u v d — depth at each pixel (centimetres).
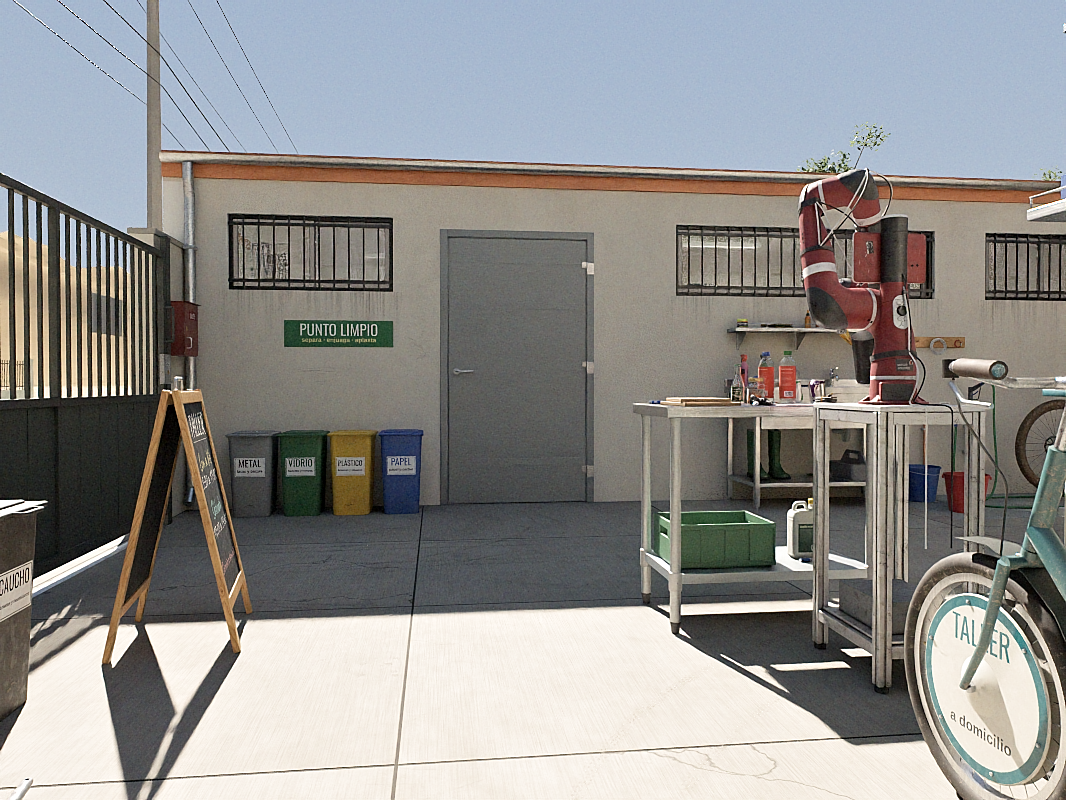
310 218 593.5
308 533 490.4
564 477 617.7
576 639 286.6
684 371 628.4
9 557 217.5
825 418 269.0
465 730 211.3
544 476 615.7
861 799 176.1
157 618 312.5
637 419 624.3
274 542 462.6
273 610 323.5
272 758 195.6
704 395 630.8
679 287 627.2
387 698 232.8
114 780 184.7
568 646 278.9
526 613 319.1
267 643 282.3
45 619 311.7
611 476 622.4
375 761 194.0
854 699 231.9
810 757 195.9
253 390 587.3
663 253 624.7
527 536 480.3
